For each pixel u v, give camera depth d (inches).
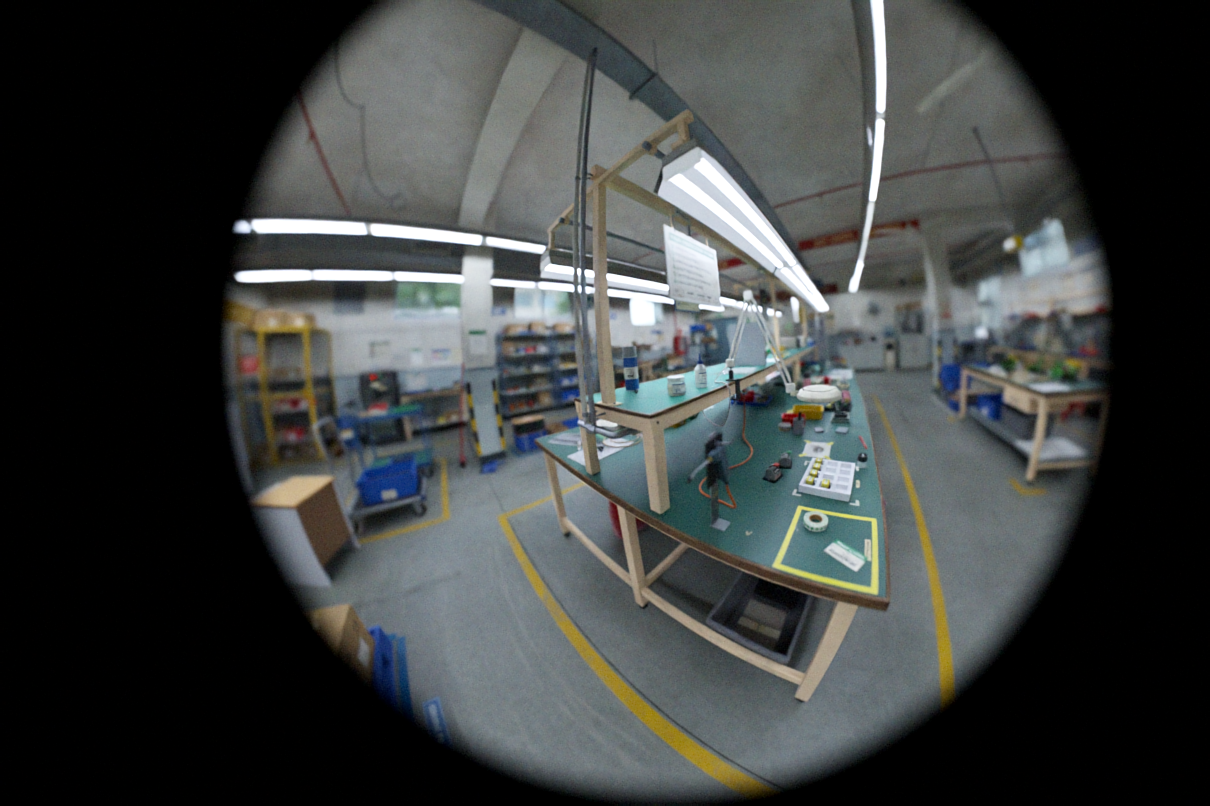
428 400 135.28
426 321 137.04
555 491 54.18
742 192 27.17
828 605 27.30
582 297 30.90
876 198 109.67
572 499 72.89
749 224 37.33
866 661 14.76
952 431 69.57
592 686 17.75
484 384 98.40
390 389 101.60
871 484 24.85
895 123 54.47
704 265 33.17
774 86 53.23
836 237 161.61
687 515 26.83
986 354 121.52
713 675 19.69
